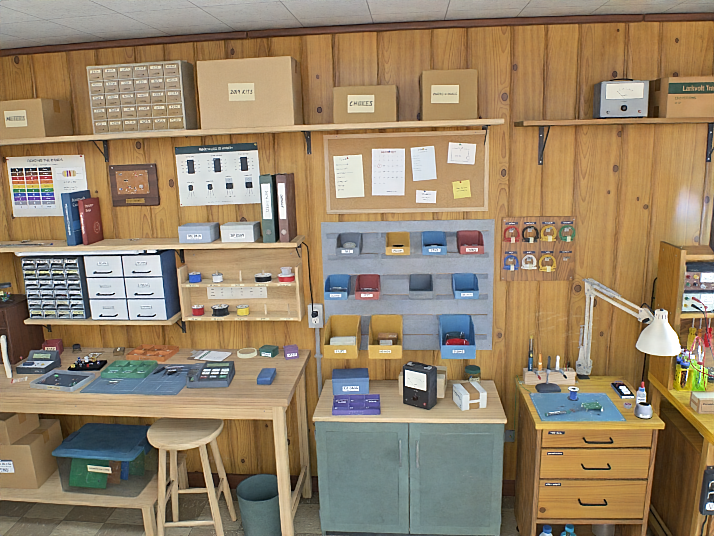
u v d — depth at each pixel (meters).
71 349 2.886
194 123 2.572
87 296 2.733
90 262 2.635
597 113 2.326
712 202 2.476
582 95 2.434
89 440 2.699
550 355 2.697
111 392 2.352
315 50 2.494
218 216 2.700
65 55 2.599
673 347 1.968
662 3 2.140
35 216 2.786
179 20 2.227
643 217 2.519
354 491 2.499
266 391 2.331
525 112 2.470
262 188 2.453
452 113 2.286
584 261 2.586
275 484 2.665
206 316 2.708
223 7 2.051
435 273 2.650
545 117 2.469
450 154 2.526
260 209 2.673
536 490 2.194
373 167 2.570
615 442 2.121
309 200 2.644
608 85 2.260
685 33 2.337
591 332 2.436
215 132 2.374
